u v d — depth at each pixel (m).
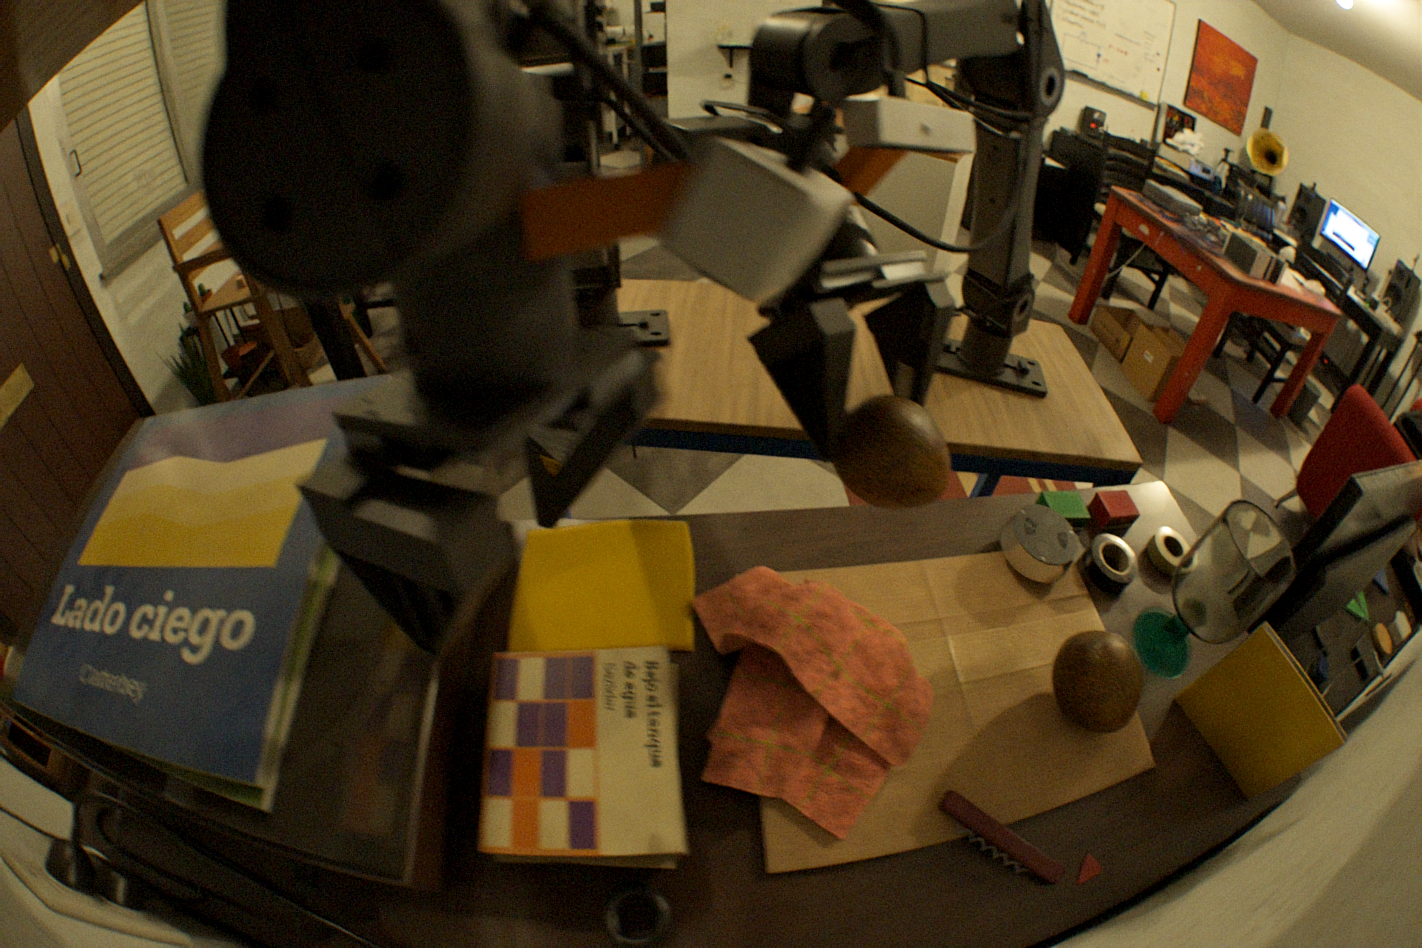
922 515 0.508
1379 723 0.200
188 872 0.238
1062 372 0.660
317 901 0.256
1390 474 0.286
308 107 0.066
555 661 0.368
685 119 0.290
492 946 0.257
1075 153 2.726
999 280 0.524
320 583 0.272
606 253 0.556
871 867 0.297
